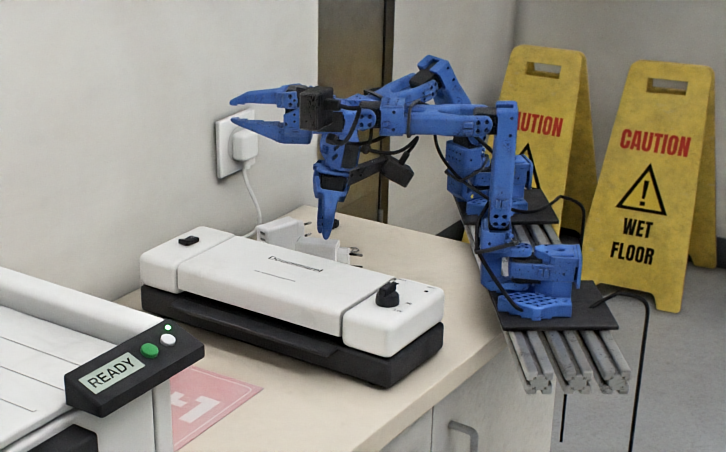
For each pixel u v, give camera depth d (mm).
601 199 3410
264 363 1509
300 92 1468
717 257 3607
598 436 2787
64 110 1524
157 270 1588
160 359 1058
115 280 1679
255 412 1402
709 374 3039
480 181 1844
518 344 1475
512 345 1513
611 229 3405
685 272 3324
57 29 1483
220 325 1557
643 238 3364
